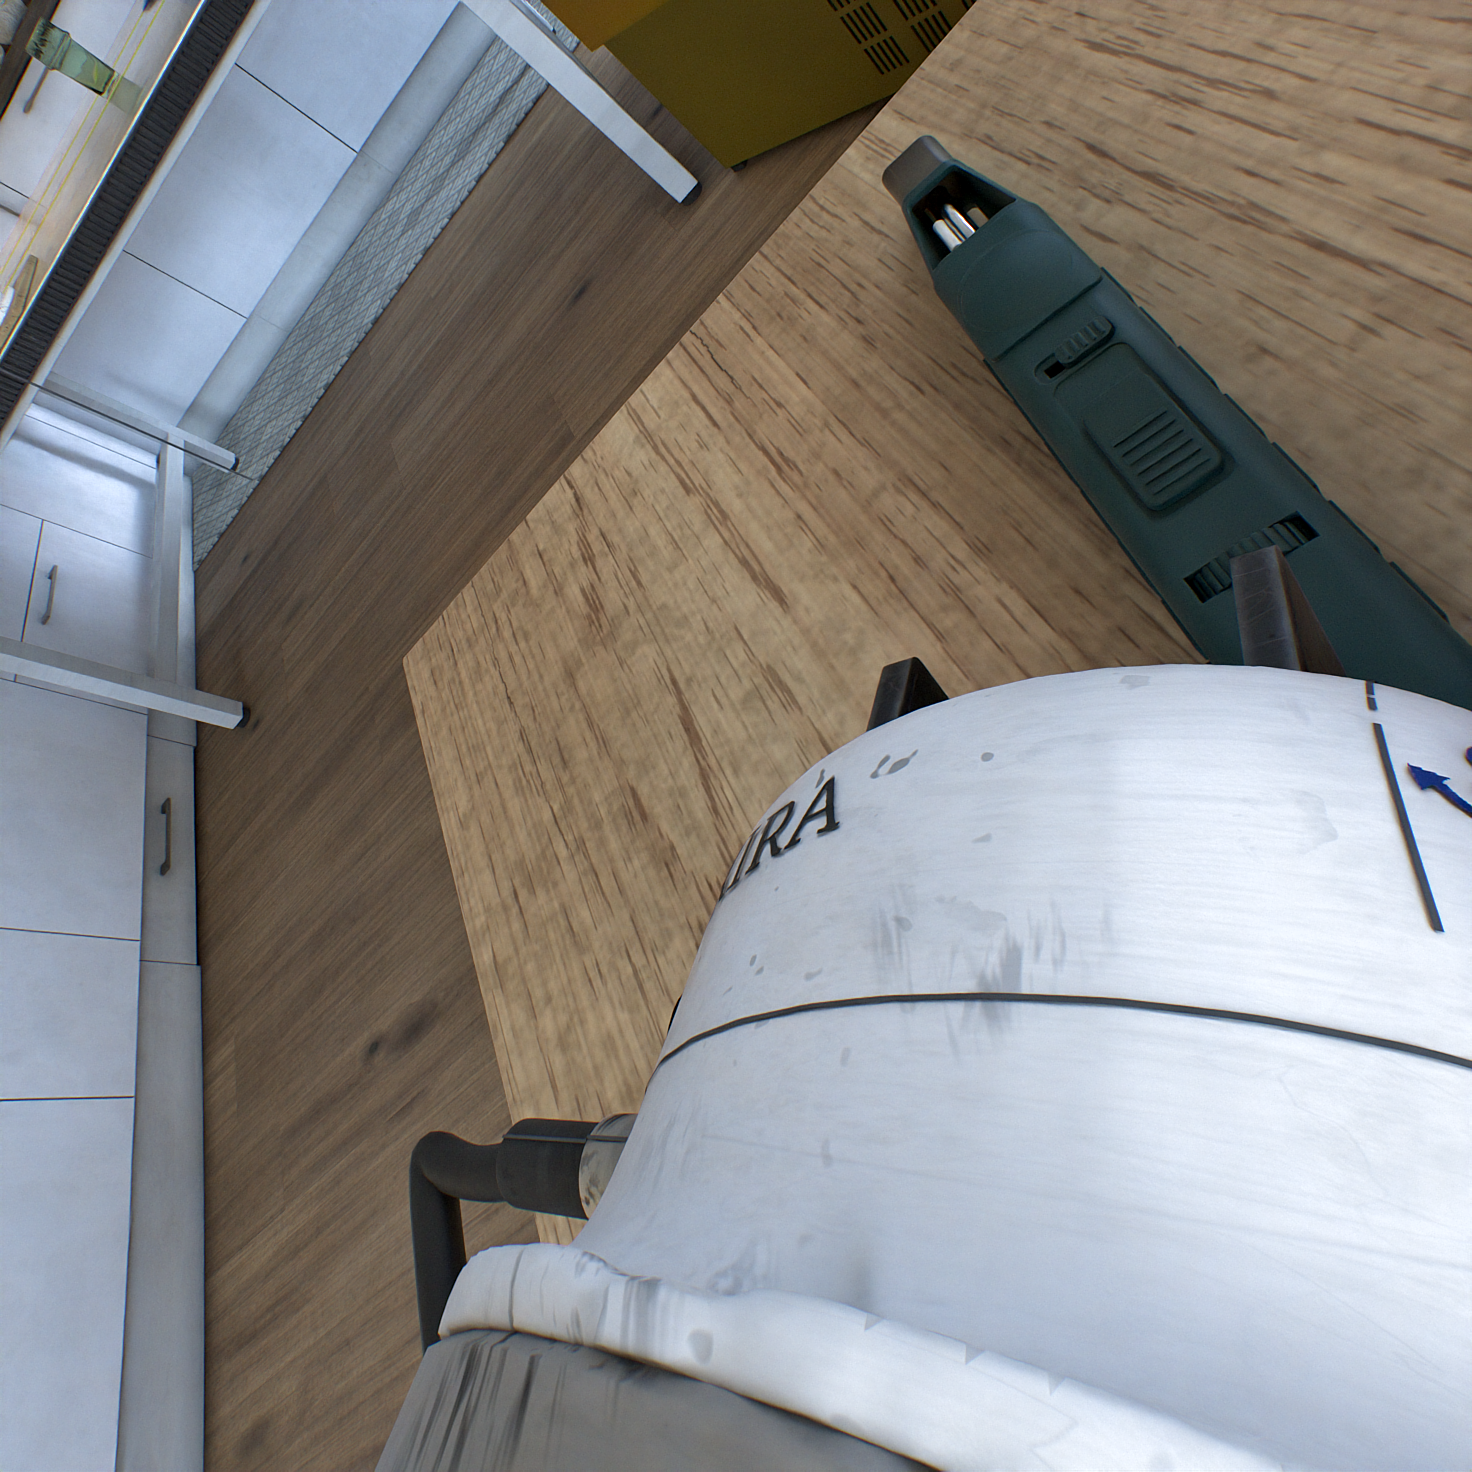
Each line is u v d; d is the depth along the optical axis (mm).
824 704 185
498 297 2043
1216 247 161
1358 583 113
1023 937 57
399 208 2663
